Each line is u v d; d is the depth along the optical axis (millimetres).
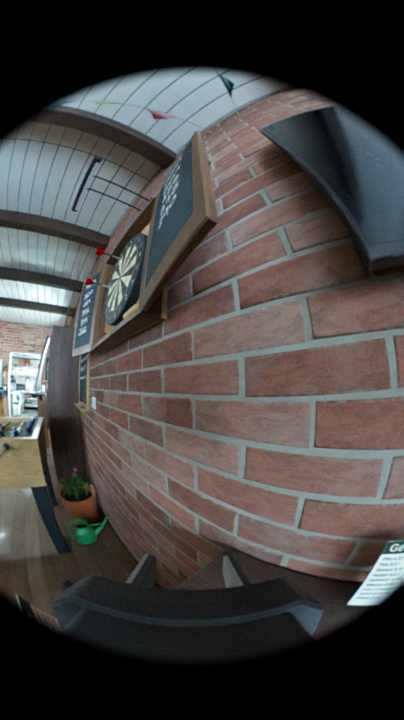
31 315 2985
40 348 3647
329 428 193
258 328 287
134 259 590
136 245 605
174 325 460
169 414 450
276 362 262
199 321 394
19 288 1902
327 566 120
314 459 202
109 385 837
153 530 509
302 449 219
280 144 144
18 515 665
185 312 431
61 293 2453
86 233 1281
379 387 148
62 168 520
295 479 216
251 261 299
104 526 972
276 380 260
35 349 3539
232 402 318
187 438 397
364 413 159
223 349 339
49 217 958
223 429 327
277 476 238
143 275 441
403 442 108
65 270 1887
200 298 396
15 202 570
